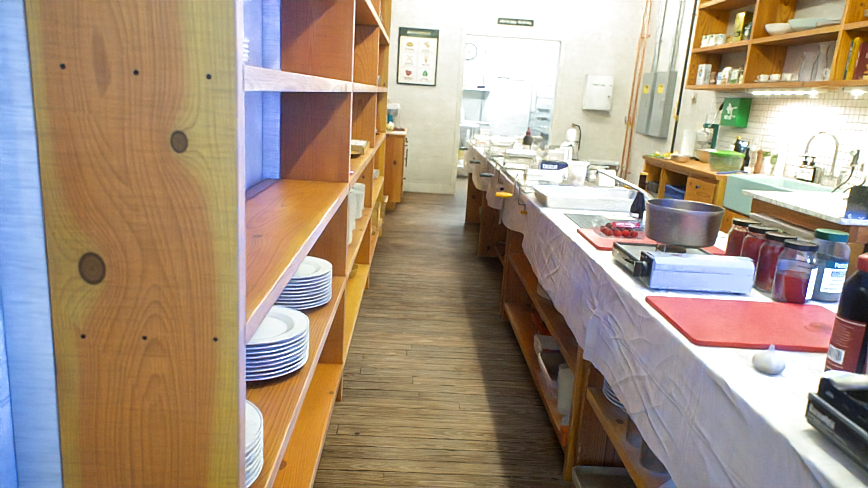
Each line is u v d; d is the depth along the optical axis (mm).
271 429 1501
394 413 2812
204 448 1055
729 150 5178
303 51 2522
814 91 4474
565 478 2390
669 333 1413
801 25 4676
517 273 3635
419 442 2595
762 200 3840
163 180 949
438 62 8697
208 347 1014
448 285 4748
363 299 4301
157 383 1025
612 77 8678
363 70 4171
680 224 1792
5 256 970
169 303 994
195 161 944
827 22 4339
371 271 4975
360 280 4095
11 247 967
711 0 6229
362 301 4259
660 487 1609
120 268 978
